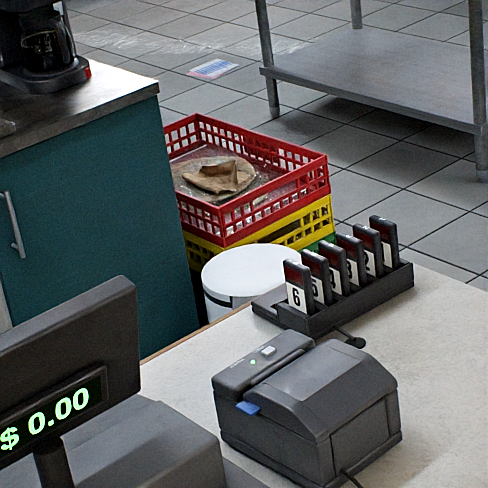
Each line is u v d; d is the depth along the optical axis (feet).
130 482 4.086
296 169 10.961
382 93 14.669
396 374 5.450
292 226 11.656
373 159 14.773
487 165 13.701
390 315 5.893
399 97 14.479
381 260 5.924
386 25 19.108
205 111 16.970
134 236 9.864
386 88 14.793
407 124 15.565
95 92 9.492
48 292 9.482
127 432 4.338
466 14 19.005
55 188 9.246
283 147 11.588
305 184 11.088
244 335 5.918
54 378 3.875
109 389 4.092
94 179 9.451
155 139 9.716
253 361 5.066
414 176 14.195
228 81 17.904
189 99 17.473
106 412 4.537
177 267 10.253
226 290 9.573
